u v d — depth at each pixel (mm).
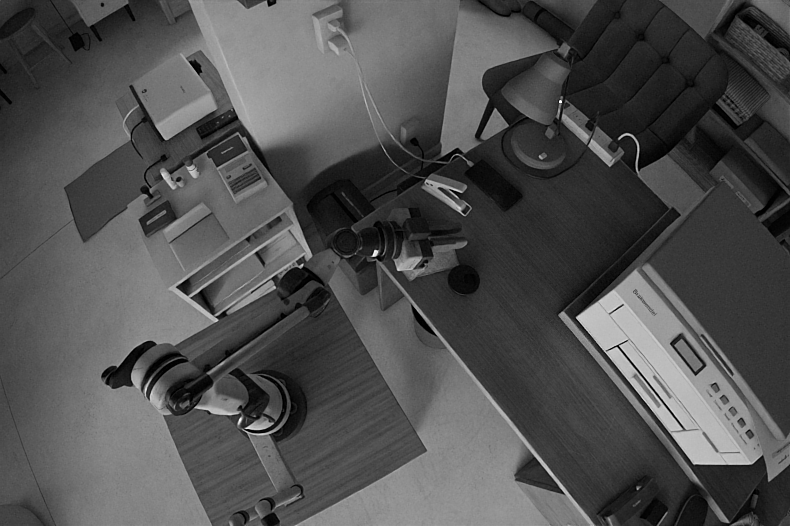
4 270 1854
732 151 1783
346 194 1501
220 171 1212
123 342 1709
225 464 851
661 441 839
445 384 1632
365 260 1443
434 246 715
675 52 1340
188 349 942
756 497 762
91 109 2231
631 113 1578
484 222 1042
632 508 751
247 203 1215
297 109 1222
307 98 1210
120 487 1490
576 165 1102
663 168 1982
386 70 1320
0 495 1448
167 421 883
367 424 880
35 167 2093
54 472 1500
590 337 902
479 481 1498
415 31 1242
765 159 1504
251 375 756
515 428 874
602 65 1628
